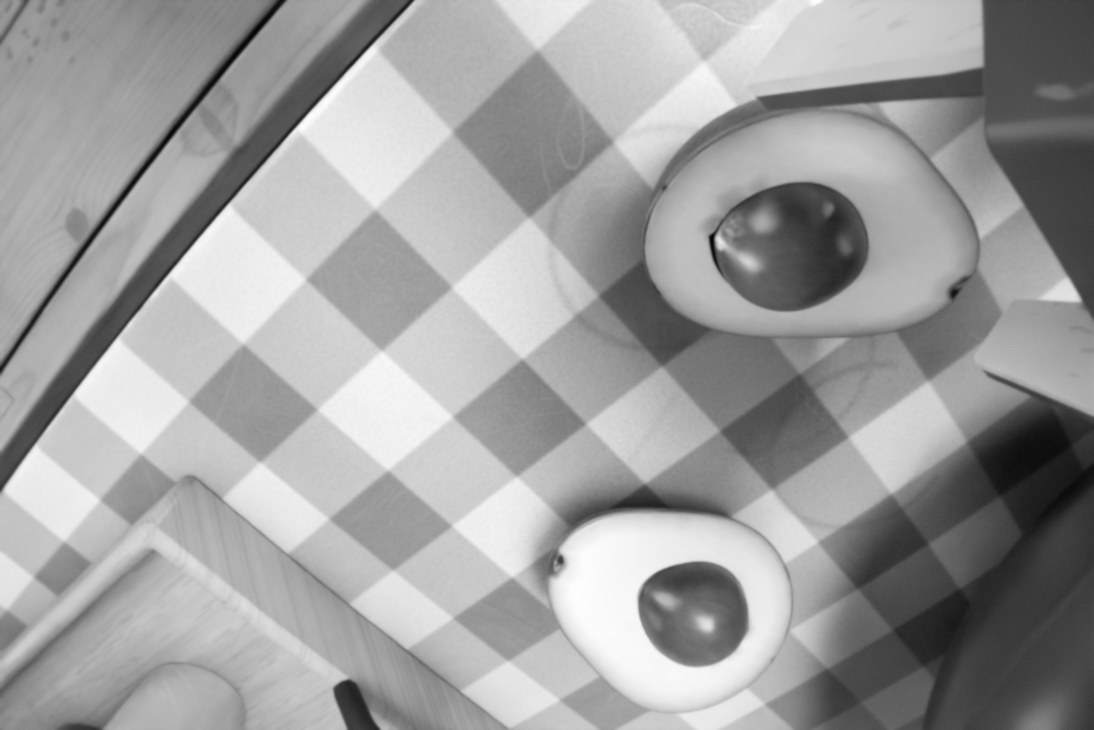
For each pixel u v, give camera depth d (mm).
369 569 263
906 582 265
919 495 247
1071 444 238
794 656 283
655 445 238
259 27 455
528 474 244
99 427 238
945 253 165
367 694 248
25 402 573
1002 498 248
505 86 189
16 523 258
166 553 218
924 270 169
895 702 297
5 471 737
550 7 180
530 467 243
